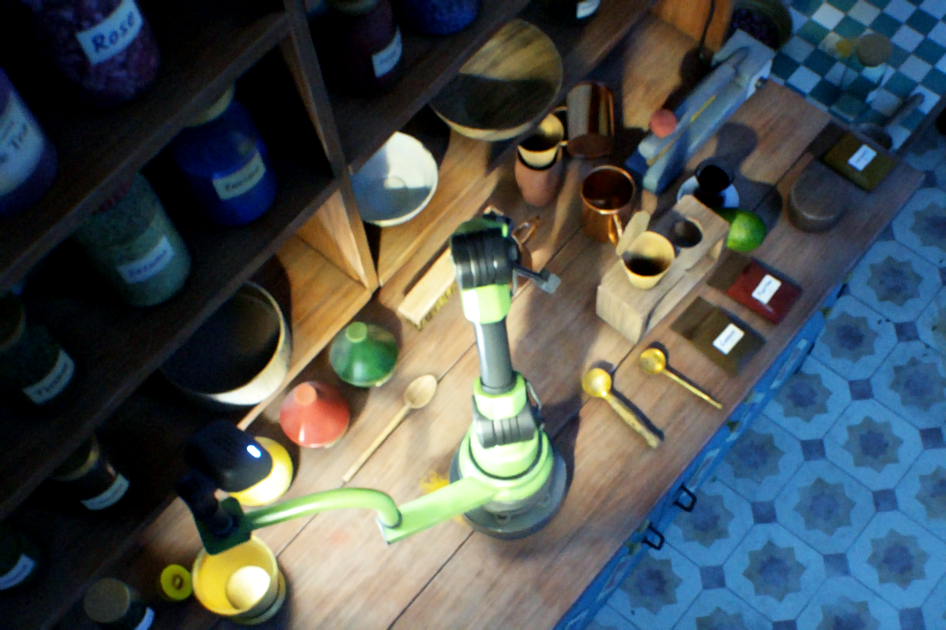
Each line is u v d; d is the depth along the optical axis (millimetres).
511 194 1911
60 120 944
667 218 1769
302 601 1680
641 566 2551
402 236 1474
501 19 1285
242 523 1381
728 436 2320
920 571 2535
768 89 1973
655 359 1797
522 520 1667
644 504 1721
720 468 2627
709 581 2536
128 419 1394
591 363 1802
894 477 2611
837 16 2196
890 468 2618
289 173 1216
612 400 1756
